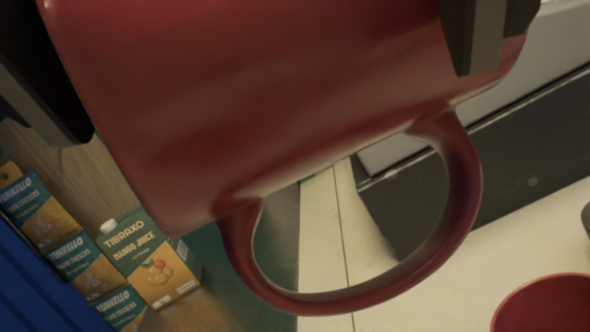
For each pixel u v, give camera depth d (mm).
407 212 579
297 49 102
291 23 100
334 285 649
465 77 124
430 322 506
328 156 125
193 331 752
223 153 107
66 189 1126
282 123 108
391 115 122
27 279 2408
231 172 112
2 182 1090
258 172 116
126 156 99
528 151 545
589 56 514
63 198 1135
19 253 2371
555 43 510
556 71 521
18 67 93
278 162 116
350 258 680
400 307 547
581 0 498
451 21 96
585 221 434
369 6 103
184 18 96
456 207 143
